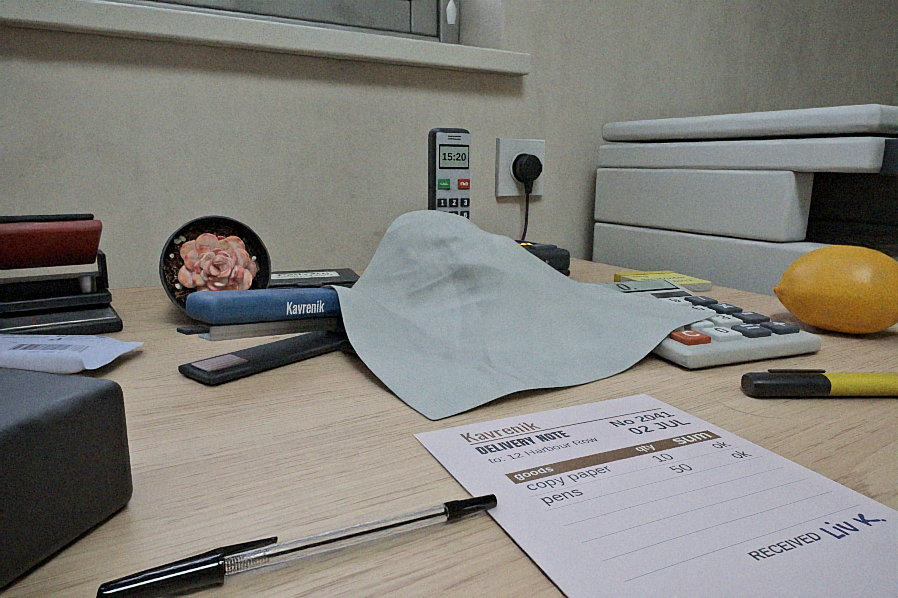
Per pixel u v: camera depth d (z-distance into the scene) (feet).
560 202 3.216
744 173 2.398
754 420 1.113
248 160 2.402
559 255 2.439
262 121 2.402
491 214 3.014
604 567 0.690
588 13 3.086
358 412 1.129
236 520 0.784
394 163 2.710
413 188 2.778
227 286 1.752
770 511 0.806
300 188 2.523
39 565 0.692
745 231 2.417
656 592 0.651
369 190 2.675
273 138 2.434
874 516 0.799
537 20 2.944
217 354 1.460
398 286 1.830
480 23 3.001
